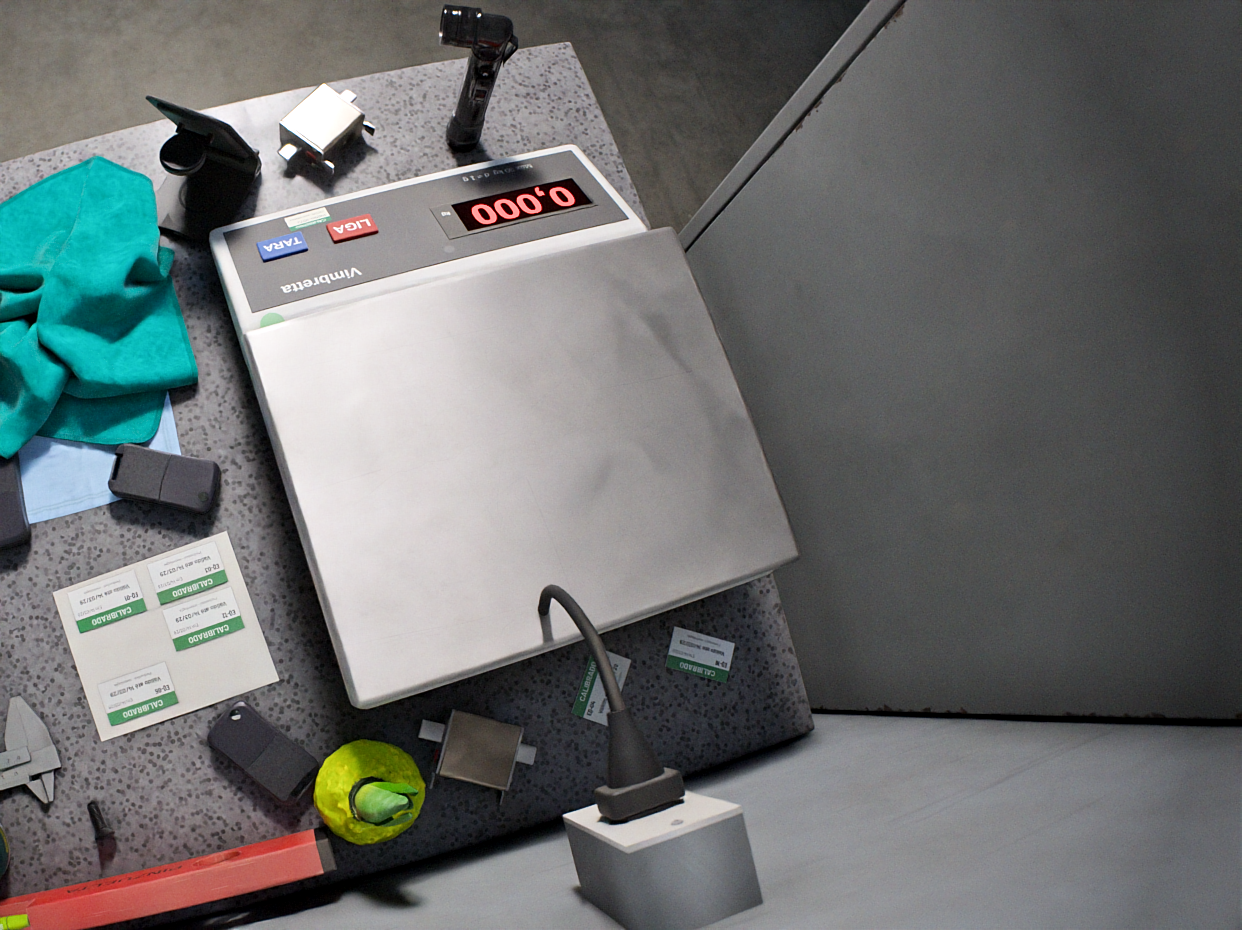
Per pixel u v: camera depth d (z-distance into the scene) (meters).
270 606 0.636
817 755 0.560
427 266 0.586
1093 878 0.251
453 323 0.547
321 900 0.585
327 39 1.693
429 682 0.514
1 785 0.610
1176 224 0.295
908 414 0.504
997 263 0.401
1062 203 0.350
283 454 0.535
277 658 0.630
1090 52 0.309
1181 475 0.322
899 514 0.536
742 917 0.341
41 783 0.611
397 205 0.624
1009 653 0.457
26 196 0.684
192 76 1.680
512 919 0.437
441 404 0.539
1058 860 0.275
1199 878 0.220
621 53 1.691
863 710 0.622
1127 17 0.286
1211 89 0.262
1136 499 0.350
